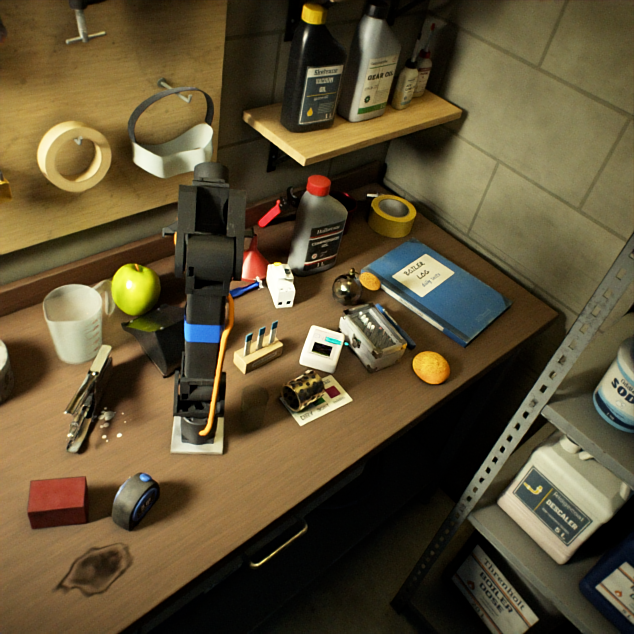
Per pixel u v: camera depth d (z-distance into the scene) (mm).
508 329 1391
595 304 959
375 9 1168
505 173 1474
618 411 1073
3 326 1138
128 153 1117
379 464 1857
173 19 1014
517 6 1303
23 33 872
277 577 1604
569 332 1013
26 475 943
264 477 1014
